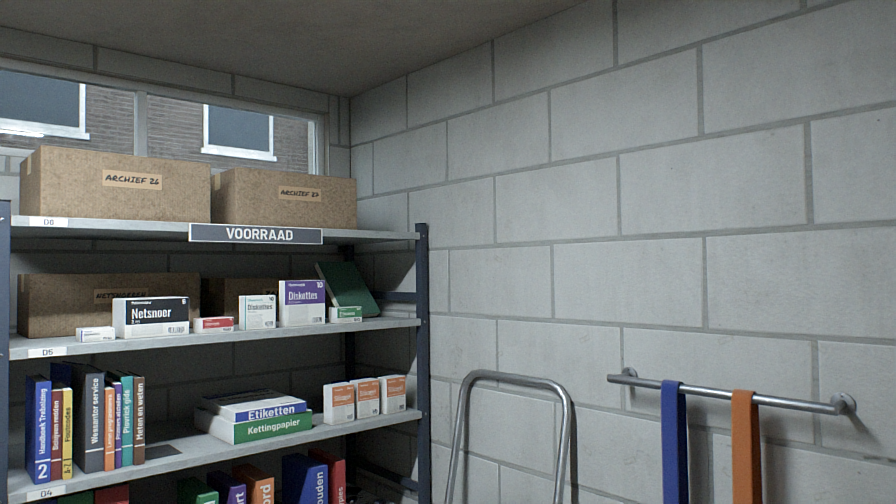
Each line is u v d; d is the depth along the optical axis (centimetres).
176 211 164.2
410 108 227.5
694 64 145.2
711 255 141.4
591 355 166.0
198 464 162.6
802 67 127.5
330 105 252.9
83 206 149.3
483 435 196.5
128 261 200.7
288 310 186.3
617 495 159.3
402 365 229.2
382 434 238.4
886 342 116.1
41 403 143.1
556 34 176.3
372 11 173.8
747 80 135.9
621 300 159.1
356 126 254.8
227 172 180.7
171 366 208.4
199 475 213.2
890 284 115.6
